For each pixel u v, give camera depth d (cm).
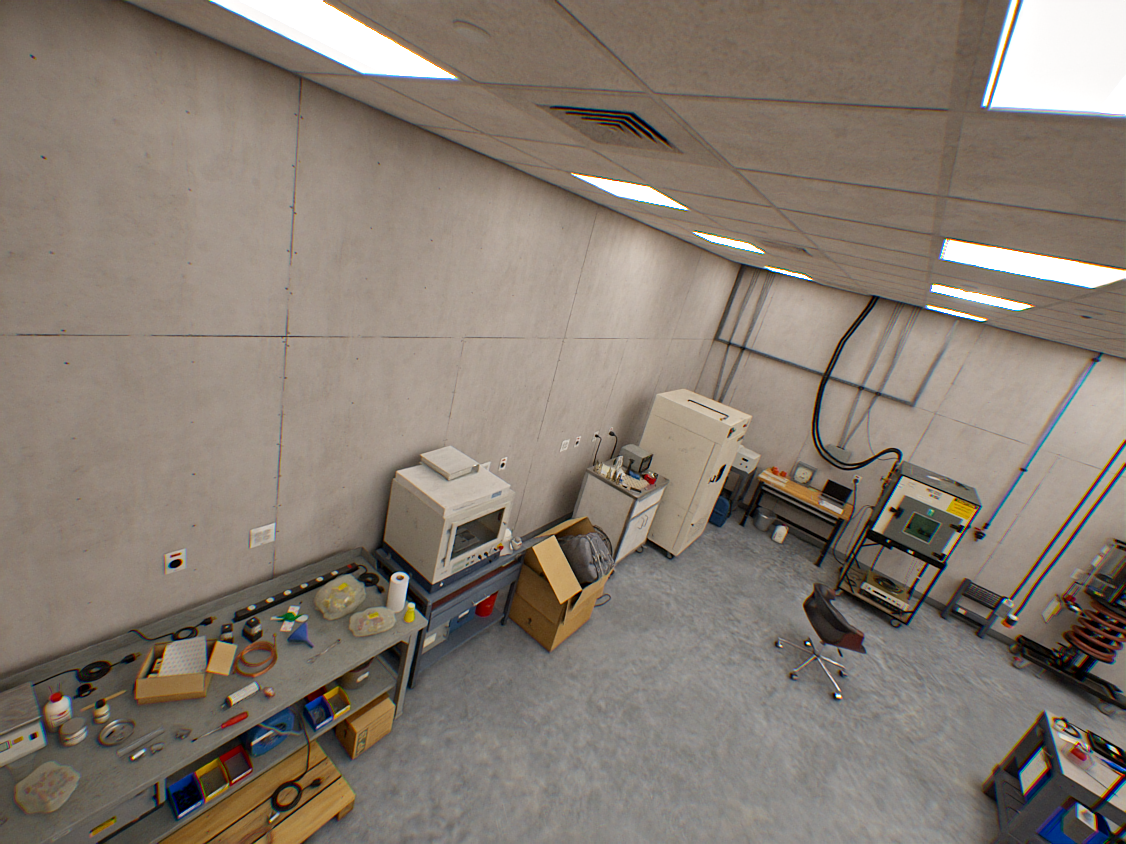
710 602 523.3
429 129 254.7
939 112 83.5
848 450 671.0
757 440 742.9
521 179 324.7
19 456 186.1
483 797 289.7
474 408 382.3
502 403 407.7
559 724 346.1
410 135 253.9
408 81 163.5
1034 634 579.5
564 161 239.1
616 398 575.1
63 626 221.0
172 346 210.1
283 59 183.3
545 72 118.3
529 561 409.1
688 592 530.0
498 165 305.5
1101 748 336.5
